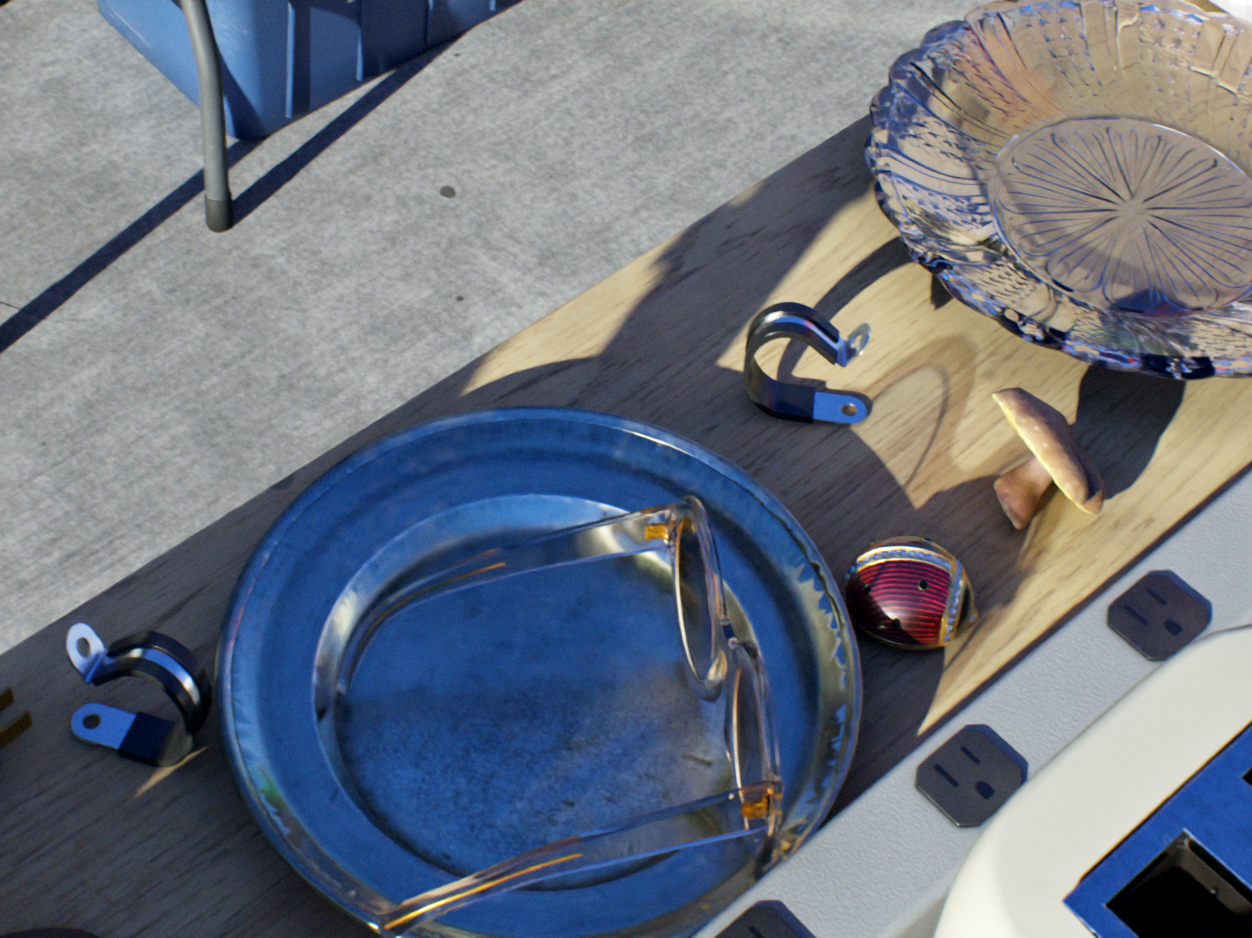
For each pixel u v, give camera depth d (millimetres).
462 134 2710
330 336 2469
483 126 2722
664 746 909
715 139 2718
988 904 618
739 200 1141
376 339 2468
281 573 945
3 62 2776
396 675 929
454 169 2666
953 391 1054
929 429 1036
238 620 921
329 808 871
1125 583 927
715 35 2857
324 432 2372
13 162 2650
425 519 972
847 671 912
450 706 919
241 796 863
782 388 1047
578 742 909
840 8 2903
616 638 946
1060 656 900
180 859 870
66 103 2727
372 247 2569
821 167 1161
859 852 835
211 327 2473
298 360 2443
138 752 898
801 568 952
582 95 2768
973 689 936
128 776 895
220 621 949
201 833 878
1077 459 975
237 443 2357
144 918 852
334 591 944
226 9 2570
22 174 2636
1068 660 899
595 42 2840
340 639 936
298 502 963
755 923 811
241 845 875
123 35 2806
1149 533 997
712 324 1079
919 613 940
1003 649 951
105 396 2398
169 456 2342
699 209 2630
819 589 942
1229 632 682
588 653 940
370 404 2401
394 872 852
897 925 816
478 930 836
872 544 962
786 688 916
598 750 907
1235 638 680
